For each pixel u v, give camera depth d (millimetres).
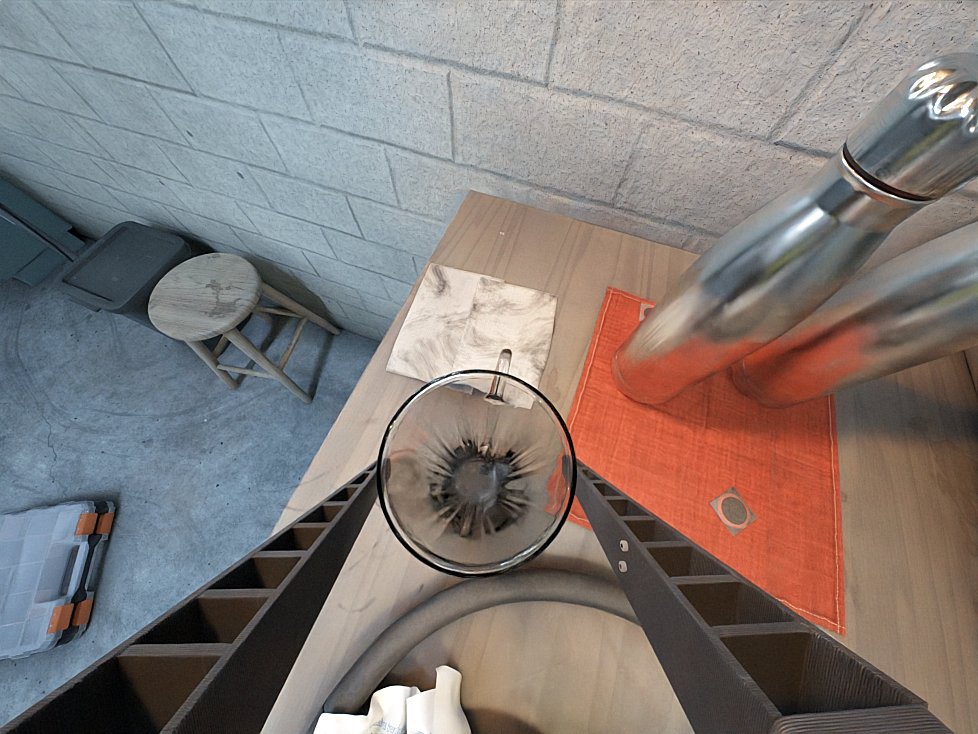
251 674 58
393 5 354
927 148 105
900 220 127
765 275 161
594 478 131
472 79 391
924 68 106
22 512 962
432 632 225
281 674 68
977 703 231
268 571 81
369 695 213
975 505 291
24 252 1342
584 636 243
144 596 958
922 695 232
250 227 895
